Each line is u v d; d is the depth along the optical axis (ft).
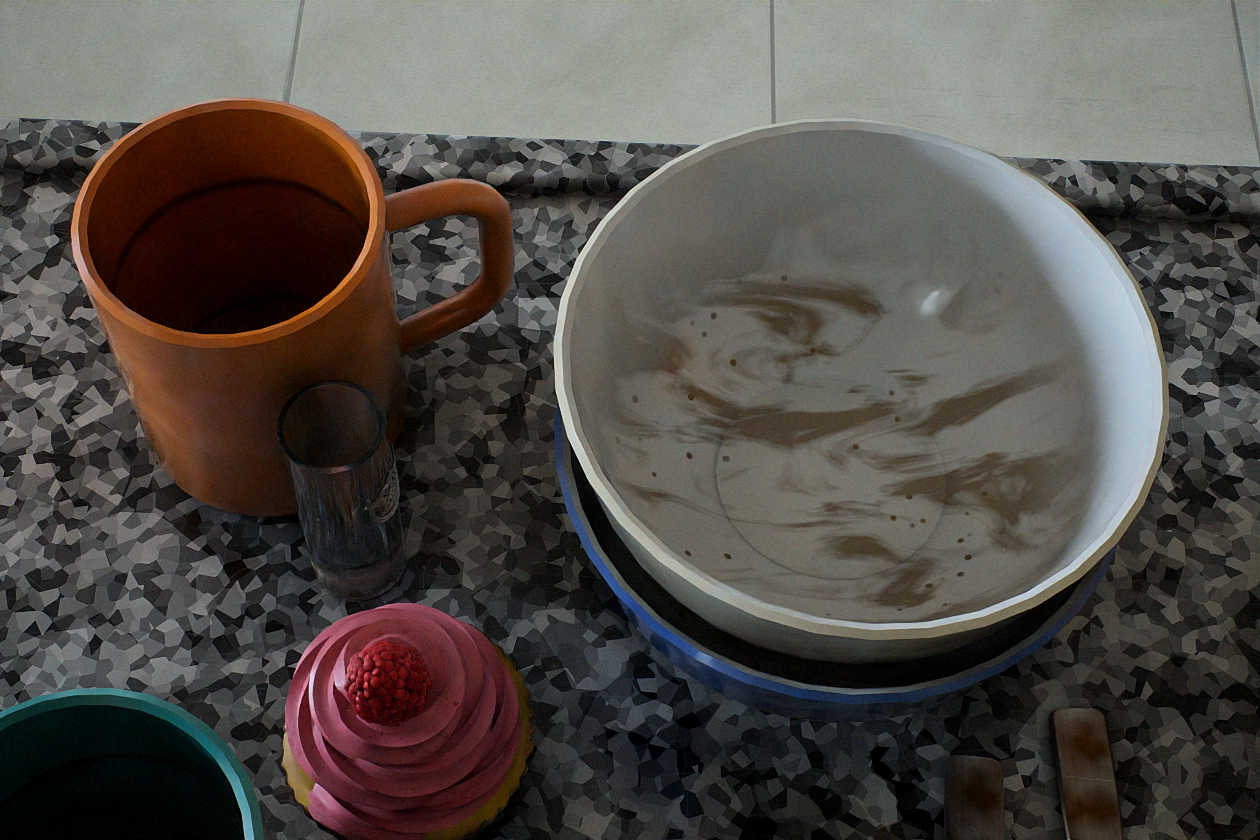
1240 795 1.696
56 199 1.995
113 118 5.727
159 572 1.778
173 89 5.790
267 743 1.695
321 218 1.777
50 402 1.869
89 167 1.998
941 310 1.724
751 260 1.720
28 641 1.739
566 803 1.675
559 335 1.520
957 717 1.727
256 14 5.954
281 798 1.670
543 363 1.908
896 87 5.876
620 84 5.850
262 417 1.639
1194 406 1.904
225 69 5.836
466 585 1.780
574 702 1.724
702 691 1.733
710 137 5.754
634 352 1.667
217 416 1.633
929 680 1.659
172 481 1.828
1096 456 1.588
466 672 1.558
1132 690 1.745
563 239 1.987
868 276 1.736
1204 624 1.781
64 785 1.484
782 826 1.670
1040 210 1.620
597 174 2.003
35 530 1.797
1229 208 2.008
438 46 5.908
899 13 6.032
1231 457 1.875
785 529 1.660
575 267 1.556
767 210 1.693
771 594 1.597
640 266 1.638
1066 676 1.750
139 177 1.675
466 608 1.768
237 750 1.691
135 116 5.733
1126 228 2.015
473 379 1.896
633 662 1.745
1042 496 1.628
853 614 1.586
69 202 1.993
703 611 1.486
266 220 1.801
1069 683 1.747
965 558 1.622
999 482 1.659
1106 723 1.717
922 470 1.695
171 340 1.539
